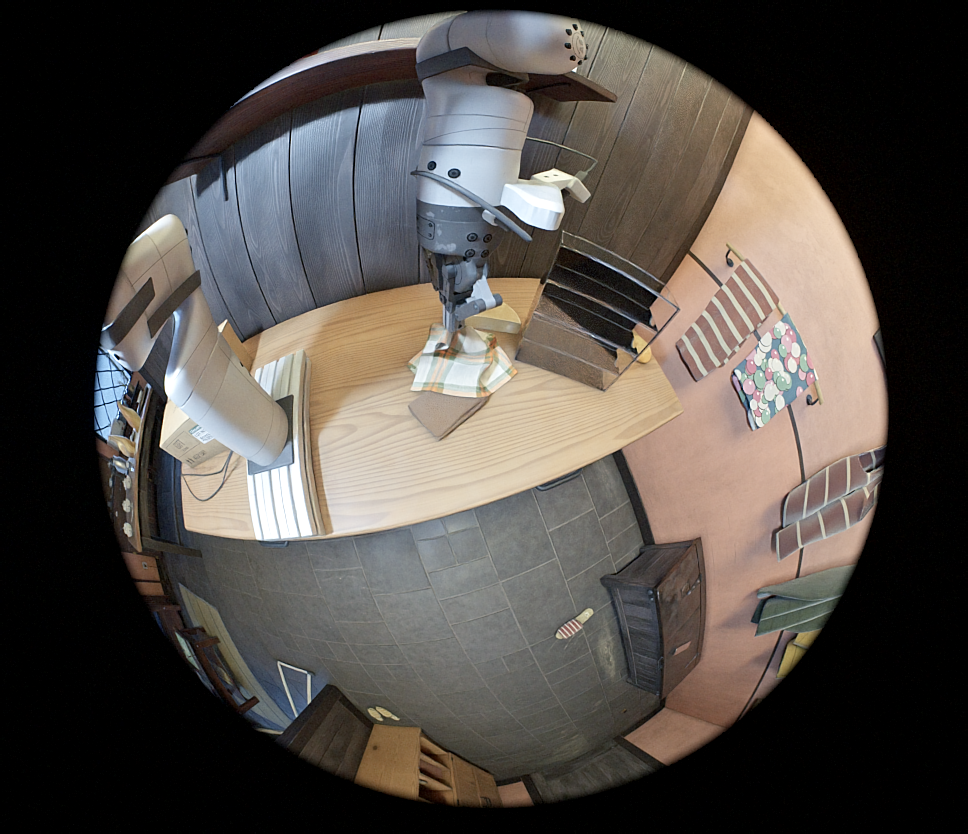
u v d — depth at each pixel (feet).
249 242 0.479
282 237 0.655
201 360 0.205
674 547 2.485
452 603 2.568
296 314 1.214
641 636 1.773
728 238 0.931
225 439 0.381
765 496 1.064
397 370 1.148
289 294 1.042
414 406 1.022
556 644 2.319
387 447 0.965
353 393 1.045
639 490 3.566
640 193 1.006
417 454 0.979
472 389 1.081
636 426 1.269
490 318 1.305
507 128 0.184
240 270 0.578
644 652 1.528
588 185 1.001
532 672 1.951
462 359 1.165
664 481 2.990
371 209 0.859
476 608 2.582
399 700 1.098
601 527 3.478
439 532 3.071
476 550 3.038
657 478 3.139
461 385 1.079
